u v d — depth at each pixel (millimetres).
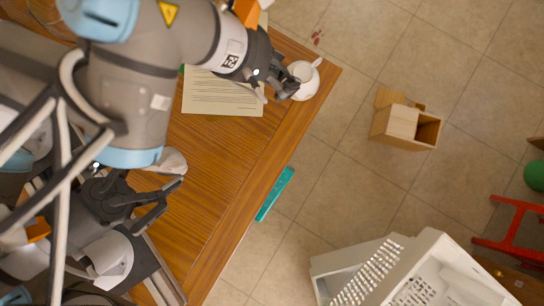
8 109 175
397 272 759
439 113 1324
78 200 277
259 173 547
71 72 172
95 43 153
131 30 145
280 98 302
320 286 1089
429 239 758
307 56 569
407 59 1348
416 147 1180
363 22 1364
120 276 456
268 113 558
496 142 1312
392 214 1279
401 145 1226
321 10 1369
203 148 551
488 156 1306
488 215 1281
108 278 431
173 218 538
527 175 1270
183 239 534
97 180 316
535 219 1280
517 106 1329
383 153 1305
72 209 269
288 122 556
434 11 1371
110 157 184
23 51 173
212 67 228
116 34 144
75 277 356
